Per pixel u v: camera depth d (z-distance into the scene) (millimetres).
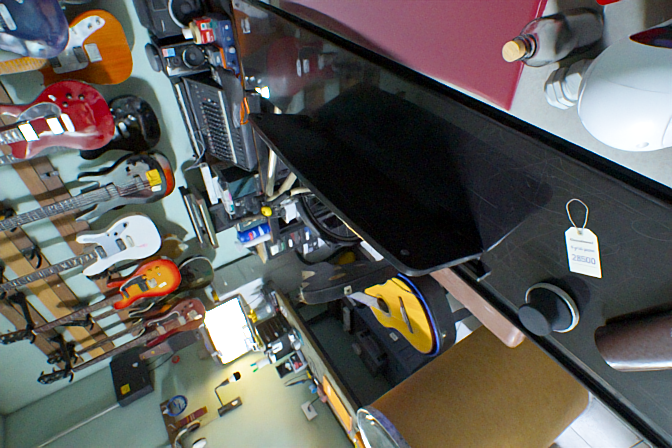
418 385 1627
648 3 298
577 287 464
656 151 330
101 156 2148
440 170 595
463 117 515
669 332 367
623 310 425
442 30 472
